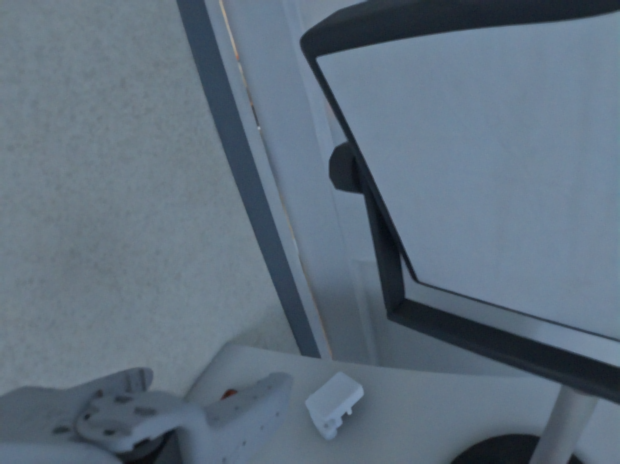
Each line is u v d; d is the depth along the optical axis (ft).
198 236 1.477
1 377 0.728
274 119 1.873
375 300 2.295
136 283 1.185
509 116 0.251
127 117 1.145
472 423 0.948
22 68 0.784
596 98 0.189
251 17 1.603
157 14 1.222
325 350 2.602
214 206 1.571
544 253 0.333
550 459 0.460
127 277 1.151
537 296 0.392
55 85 0.883
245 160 1.744
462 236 0.406
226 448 0.284
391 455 0.938
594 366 0.374
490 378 1.069
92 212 1.032
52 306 0.890
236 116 1.677
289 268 2.113
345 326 2.516
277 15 1.548
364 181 0.488
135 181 1.188
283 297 2.045
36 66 0.820
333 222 2.072
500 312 1.906
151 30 1.205
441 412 1.020
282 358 1.428
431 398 1.079
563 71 0.193
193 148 1.451
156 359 1.241
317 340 2.479
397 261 0.575
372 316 2.402
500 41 0.209
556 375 0.392
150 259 1.246
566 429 0.410
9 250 0.778
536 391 0.957
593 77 0.181
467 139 0.297
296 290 2.183
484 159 0.301
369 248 2.061
